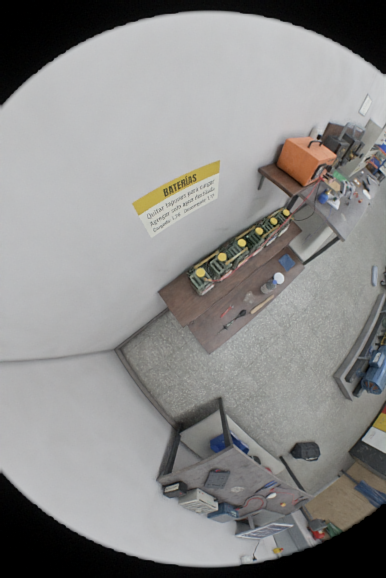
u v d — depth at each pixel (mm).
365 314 1640
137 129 213
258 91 219
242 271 1103
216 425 1159
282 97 251
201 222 731
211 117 273
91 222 339
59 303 446
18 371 339
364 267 1829
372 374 984
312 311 1655
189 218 644
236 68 132
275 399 1409
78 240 347
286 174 589
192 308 1036
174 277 1070
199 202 588
